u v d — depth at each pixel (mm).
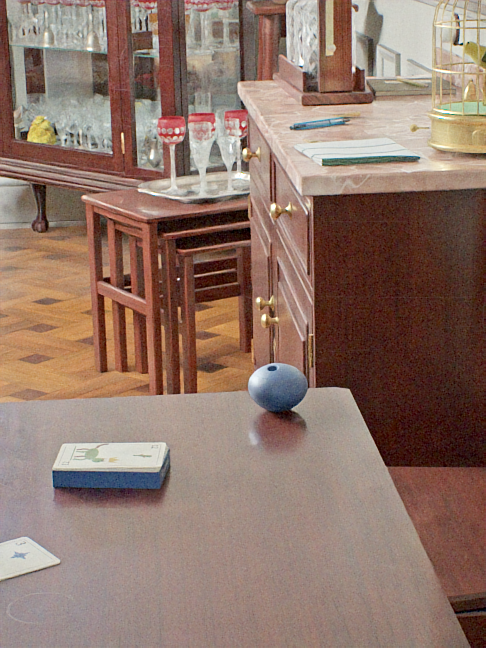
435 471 2113
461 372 2223
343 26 2807
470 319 2202
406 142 2373
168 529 1222
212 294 4178
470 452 2259
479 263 2180
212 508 1263
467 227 2164
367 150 2270
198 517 1245
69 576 1141
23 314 4735
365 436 1425
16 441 1434
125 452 1342
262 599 1095
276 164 2598
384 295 2182
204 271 4240
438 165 2160
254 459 1372
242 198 3917
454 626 1047
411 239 2162
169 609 1083
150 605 1090
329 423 1463
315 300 2176
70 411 1516
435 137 2250
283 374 1479
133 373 4105
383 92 2946
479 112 2206
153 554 1176
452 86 2986
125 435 1443
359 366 2208
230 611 1078
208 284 4210
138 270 4016
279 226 2653
